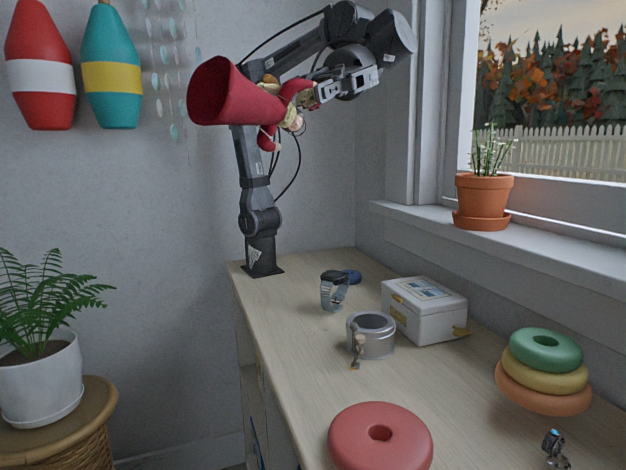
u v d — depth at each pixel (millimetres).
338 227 1112
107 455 814
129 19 838
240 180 868
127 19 837
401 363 535
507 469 361
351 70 536
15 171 831
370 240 1041
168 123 909
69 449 721
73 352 736
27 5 713
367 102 978
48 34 727
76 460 732
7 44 708
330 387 487
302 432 413
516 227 603
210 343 1062
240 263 984
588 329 463
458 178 592
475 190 573
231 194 992
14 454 656
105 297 947
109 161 886
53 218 874
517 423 418
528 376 387
